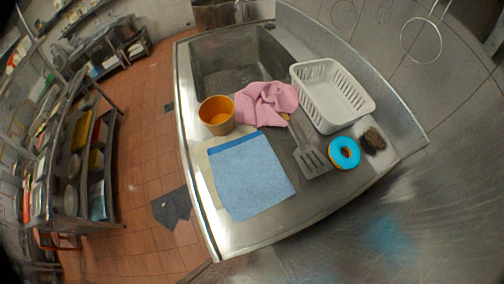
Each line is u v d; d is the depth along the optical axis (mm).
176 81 530
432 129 272
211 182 377
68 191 531
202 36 716
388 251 98
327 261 155
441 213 78
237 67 989
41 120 413
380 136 411
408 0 179
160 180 1143
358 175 387
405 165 396
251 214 341
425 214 102
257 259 297
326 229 307
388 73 363
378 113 447
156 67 1844
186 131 444
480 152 70
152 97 1567
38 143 379
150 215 1001
